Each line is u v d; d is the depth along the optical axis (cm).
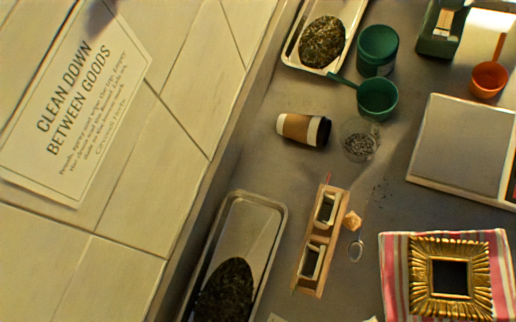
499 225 81.8
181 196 77.6
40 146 42.7
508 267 77.7
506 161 82.0
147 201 66.5
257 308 84.2
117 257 62.9
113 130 53.0
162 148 66.2
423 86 93.8
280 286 84.9
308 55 100.6
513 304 75.3
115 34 48.3
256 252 87.7
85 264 56.0
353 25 101.5
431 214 84.5
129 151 58.0
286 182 91.8
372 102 94.3
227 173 91.0
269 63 96.3
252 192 92.4
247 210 91.0
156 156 65.2
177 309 86.3
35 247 46.5
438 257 78.2
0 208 40.7
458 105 86.3
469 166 81.9
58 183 46.6
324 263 81.0
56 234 49.1
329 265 83.1
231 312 84.0
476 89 88.4
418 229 84.0
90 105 47.8
